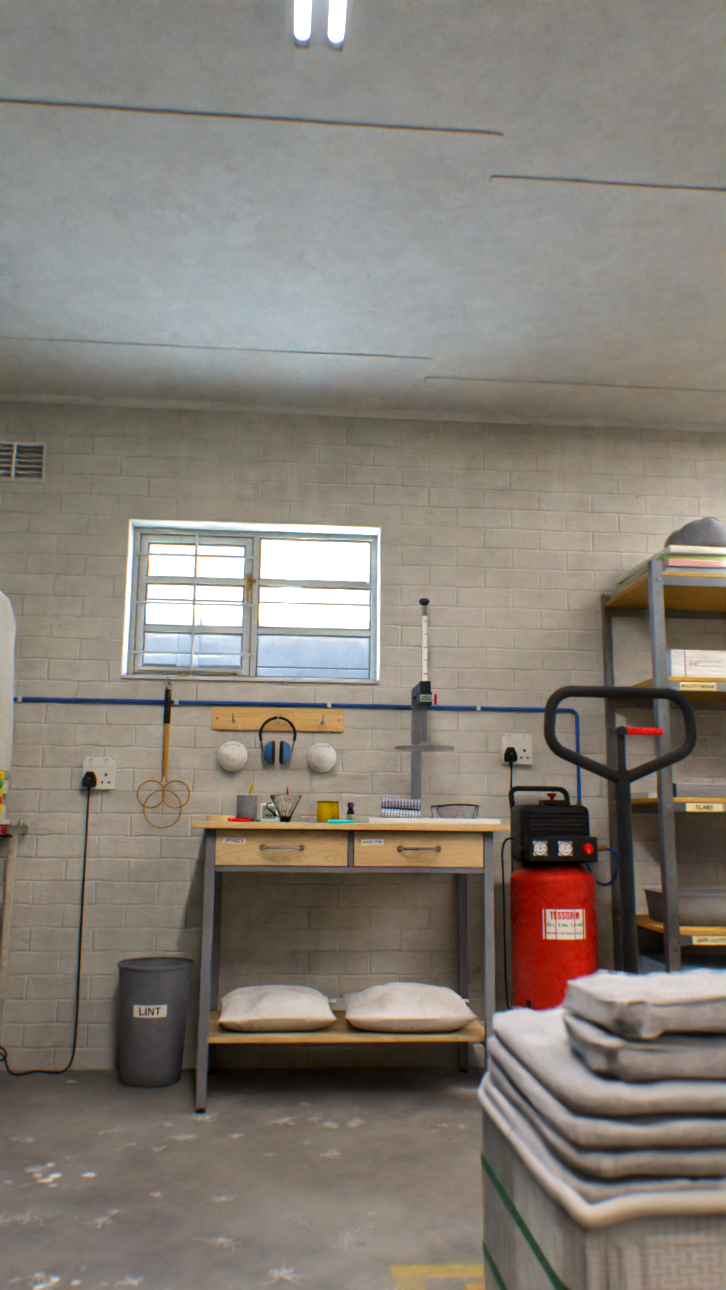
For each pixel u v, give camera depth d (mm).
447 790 3847
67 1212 2265
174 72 2262
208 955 3126
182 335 3491
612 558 4078
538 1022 1599
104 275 3111
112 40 2171
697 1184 1161
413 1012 3196
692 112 2371
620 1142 1167
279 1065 3614
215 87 2307
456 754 3876
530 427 4154
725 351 3564
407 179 2630
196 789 3770
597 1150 1179
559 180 2623
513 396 3960
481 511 4068
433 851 3245
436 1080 3459
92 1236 2136
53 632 3835
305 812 3788
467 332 3447
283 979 3670
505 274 3080
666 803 3320
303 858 3207
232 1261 2023
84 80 2290
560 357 3624
